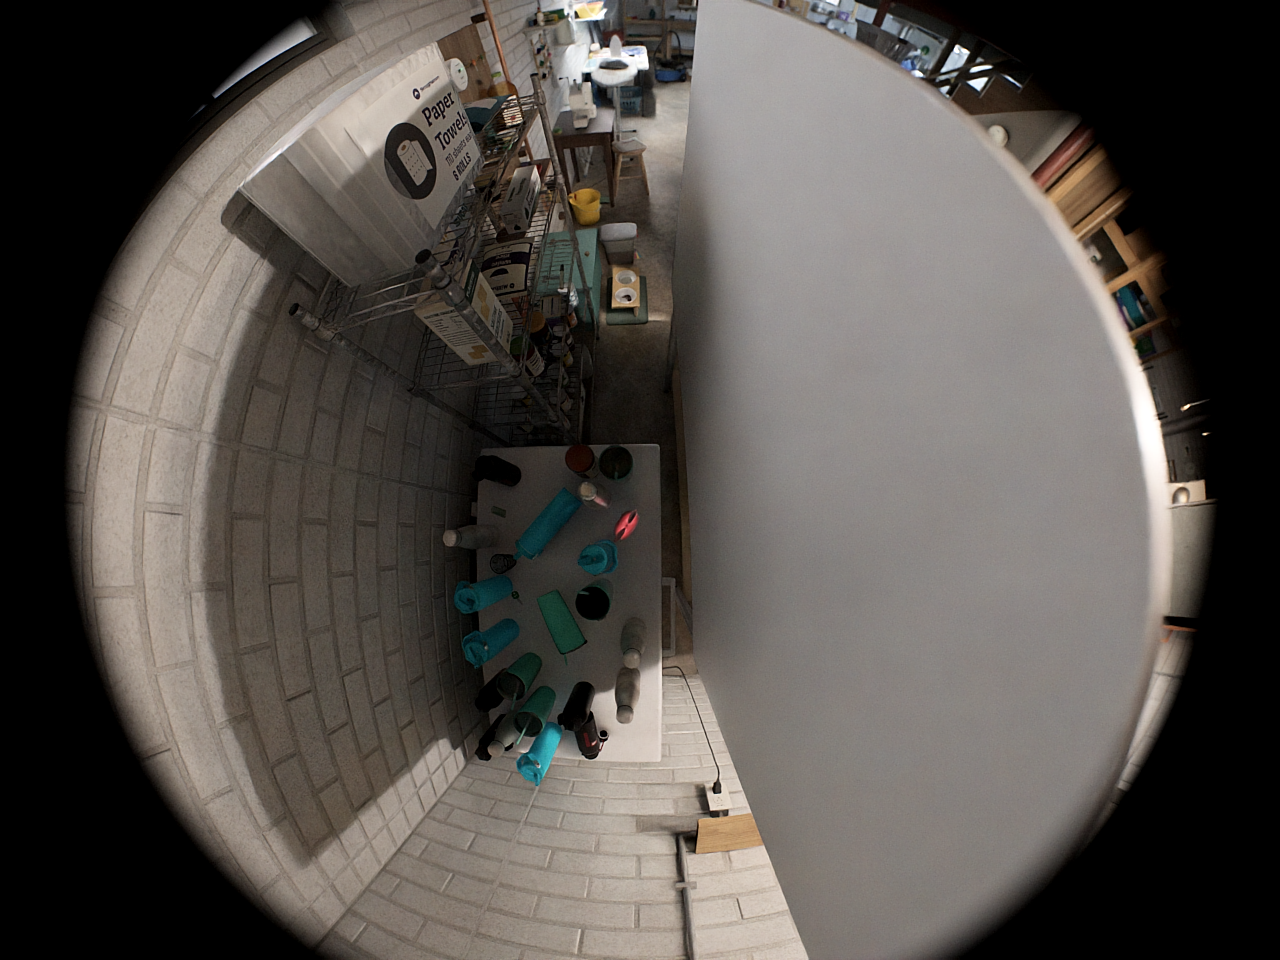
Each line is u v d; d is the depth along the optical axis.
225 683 0.181
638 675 0.842
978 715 0.063
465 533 0.758
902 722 0.103
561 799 0.698
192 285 0.131
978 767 0.052
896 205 0.091
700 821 0.516
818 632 0.203
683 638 1.707
